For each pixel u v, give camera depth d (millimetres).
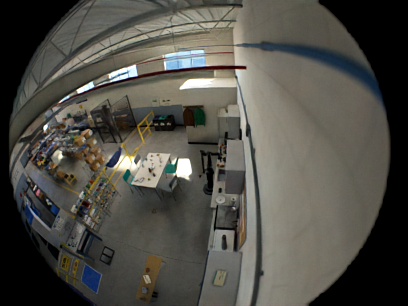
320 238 256
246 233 1550
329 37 177
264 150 1112
